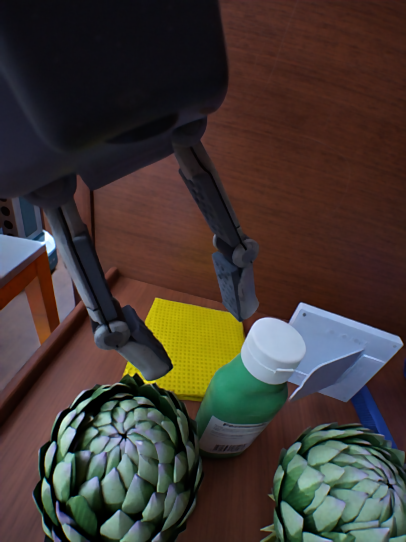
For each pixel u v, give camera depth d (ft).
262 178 1.045
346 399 0.990
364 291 1.241
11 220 4.443
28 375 0.776
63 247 0.181
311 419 0.908
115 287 1.356
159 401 0.567
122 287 1.369
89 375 0.891
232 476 0.699
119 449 0.379
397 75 0.761
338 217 1.072
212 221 0.266
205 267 1.332
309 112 0.884
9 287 1.124
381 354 0.833
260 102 0.897
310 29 0.745
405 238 1.060
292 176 1.019
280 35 0.772
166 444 0.420
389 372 1.197
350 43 0.743
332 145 0.929
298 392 0.828
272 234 1.170
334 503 0.380
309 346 0.928
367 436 0.527
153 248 1.325
